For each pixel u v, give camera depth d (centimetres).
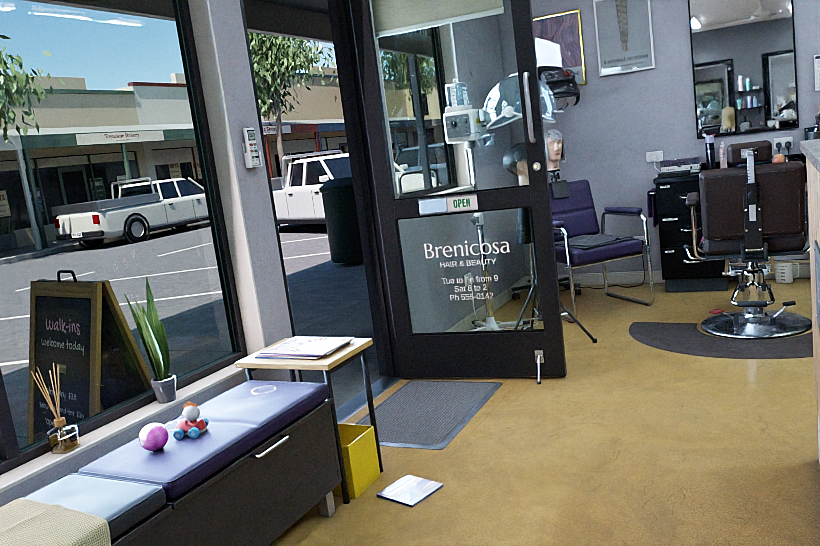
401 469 272.4
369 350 448.8
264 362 251.6
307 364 242.7
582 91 528.9
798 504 212.0
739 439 259.8
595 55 519.6
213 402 232.3
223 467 194.4
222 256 277.7
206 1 260.4
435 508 239.2
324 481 236.3
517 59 327.0
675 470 243.3
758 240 360.1
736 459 245.1
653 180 480.1
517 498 238.7
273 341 287.0
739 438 260.6
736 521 207.7
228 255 278.6
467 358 365.0
